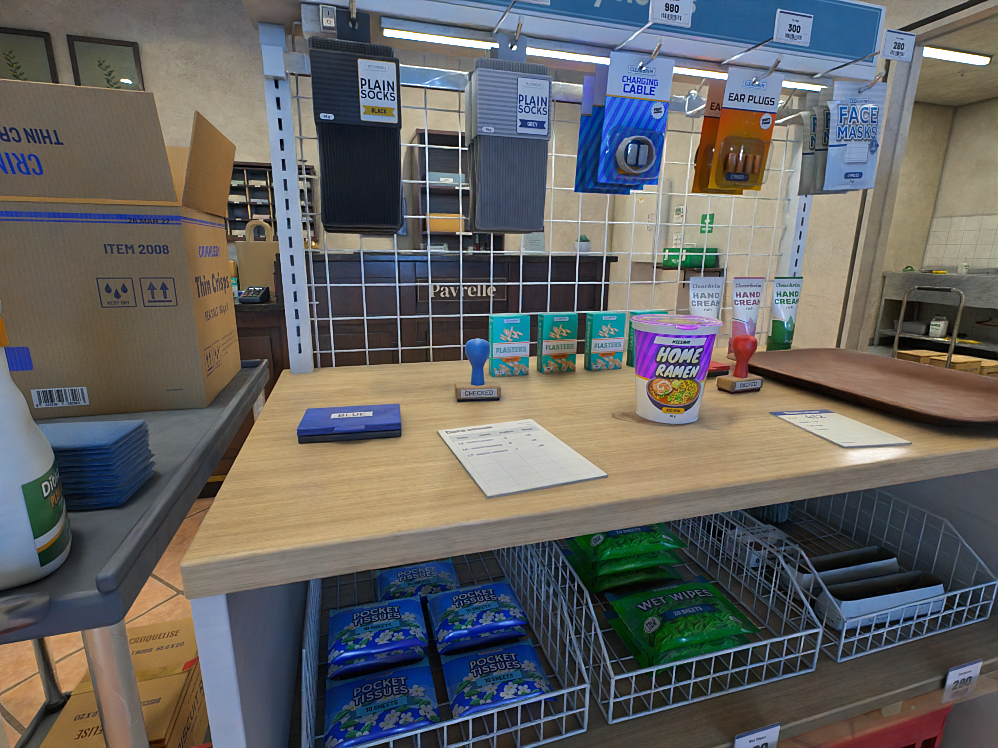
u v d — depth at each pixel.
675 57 0.720
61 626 0.337
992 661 0.611
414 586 0.693
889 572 0.734
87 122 0.597
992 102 5.299
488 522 0.343
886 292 5.834
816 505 0.947
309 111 3.839
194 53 3.557
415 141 3.806
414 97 4.025
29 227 0.629
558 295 2.432
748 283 0.853
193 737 0.901
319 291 2.118
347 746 0.479
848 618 0.645
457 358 2.346
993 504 0.682
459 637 0.593
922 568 0.773
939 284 5.307
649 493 0.381
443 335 2.302
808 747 0.640
